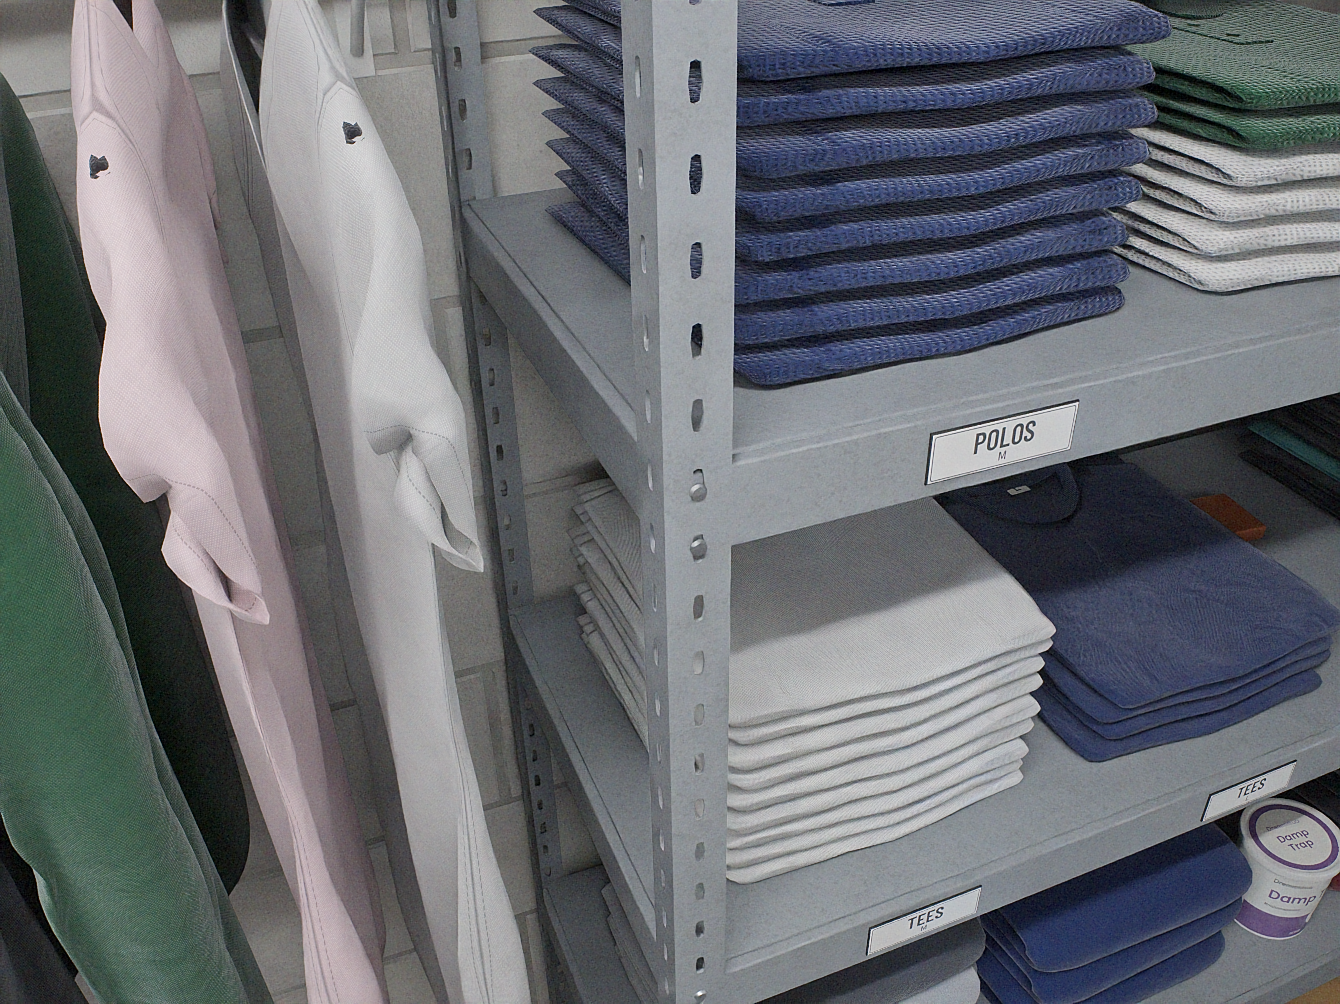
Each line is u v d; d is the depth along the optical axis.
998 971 1.191
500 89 0.916
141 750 0.491
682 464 0.555
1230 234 0.712
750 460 0.574
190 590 1.032
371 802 1.242
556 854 1.347
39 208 0.713
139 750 0.490
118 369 0.400
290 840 0.657
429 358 0.441
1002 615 0.833
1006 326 0.664
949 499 1.163
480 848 0.640
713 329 0.523
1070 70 0.596
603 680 1.047
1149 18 0.606
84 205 0.397
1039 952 1.088
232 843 0.919
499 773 1.297
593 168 0.767
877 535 0.929
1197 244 0.712
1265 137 0.665
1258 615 0.989
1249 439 1.332
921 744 0.844
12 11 0.762
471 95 0.878
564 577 1.187
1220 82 0.669
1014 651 0.833
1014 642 0.815
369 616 0.708
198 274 0.536
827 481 0.599
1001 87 0.583
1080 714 0.948
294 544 1.054
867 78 0.590
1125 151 0.644
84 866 0.499
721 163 0.484
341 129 0.425
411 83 0.887
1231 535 1.092
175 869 0.525
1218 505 1.242
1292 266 0.733
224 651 0.542
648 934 0.831
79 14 0.452
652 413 0.549
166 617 0.830
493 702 1.240
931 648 0.809
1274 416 1.289
